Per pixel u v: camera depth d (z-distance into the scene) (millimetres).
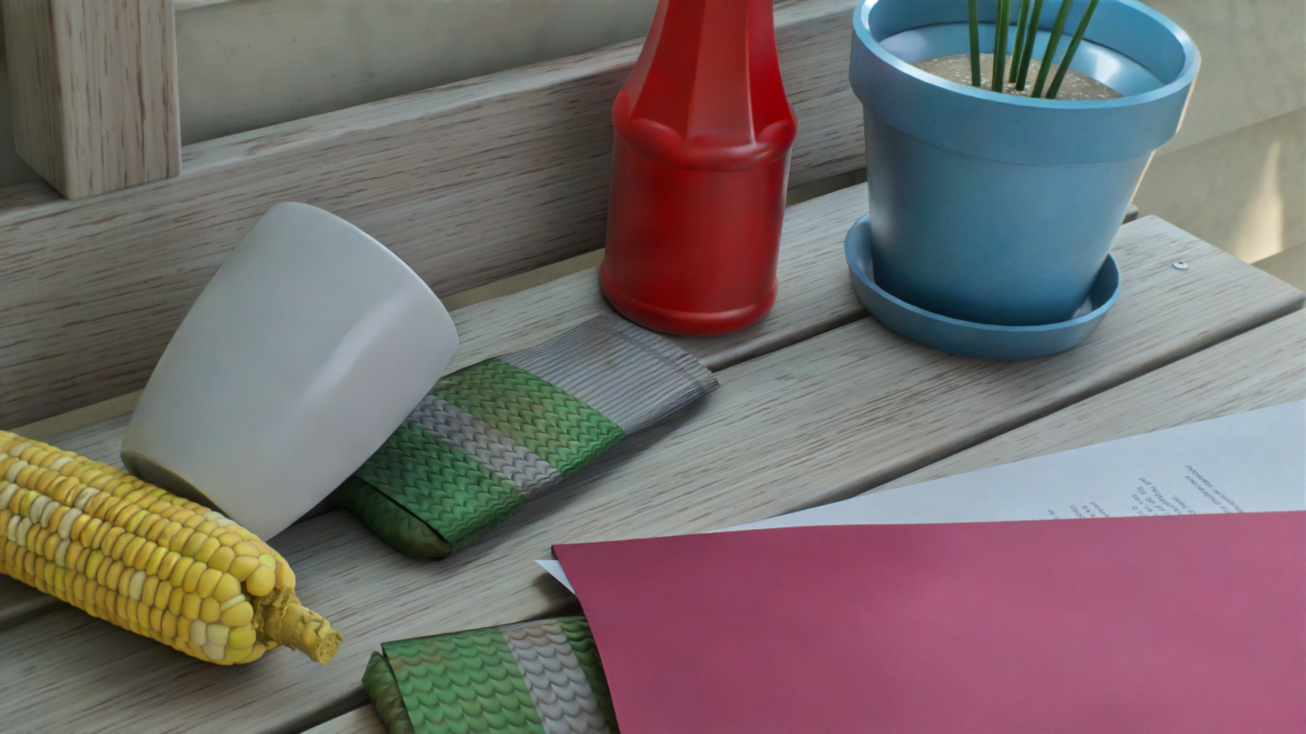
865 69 858
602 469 806
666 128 847
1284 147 1397
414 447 782
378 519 752
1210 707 711
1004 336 881
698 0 829
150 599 677
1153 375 896
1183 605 760
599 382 829
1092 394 892
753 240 873
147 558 679
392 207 865
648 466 810
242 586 679
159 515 689
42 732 664
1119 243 996
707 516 786
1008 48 937
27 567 699
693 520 783
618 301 895
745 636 699
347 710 692
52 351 794
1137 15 907
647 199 862
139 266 801
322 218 727
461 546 751
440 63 920
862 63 860
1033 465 830
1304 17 1334
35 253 770
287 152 819
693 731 659
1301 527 807
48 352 793
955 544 779
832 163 1026
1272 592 770
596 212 940
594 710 666
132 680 687
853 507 796
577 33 961
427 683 671
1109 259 937
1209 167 1353
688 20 835
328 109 892
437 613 726
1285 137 1393
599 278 932
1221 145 1352
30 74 757
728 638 697
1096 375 893
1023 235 860
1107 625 745
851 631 706
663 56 845
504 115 879
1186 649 737
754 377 871
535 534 768
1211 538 796
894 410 857
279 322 709
